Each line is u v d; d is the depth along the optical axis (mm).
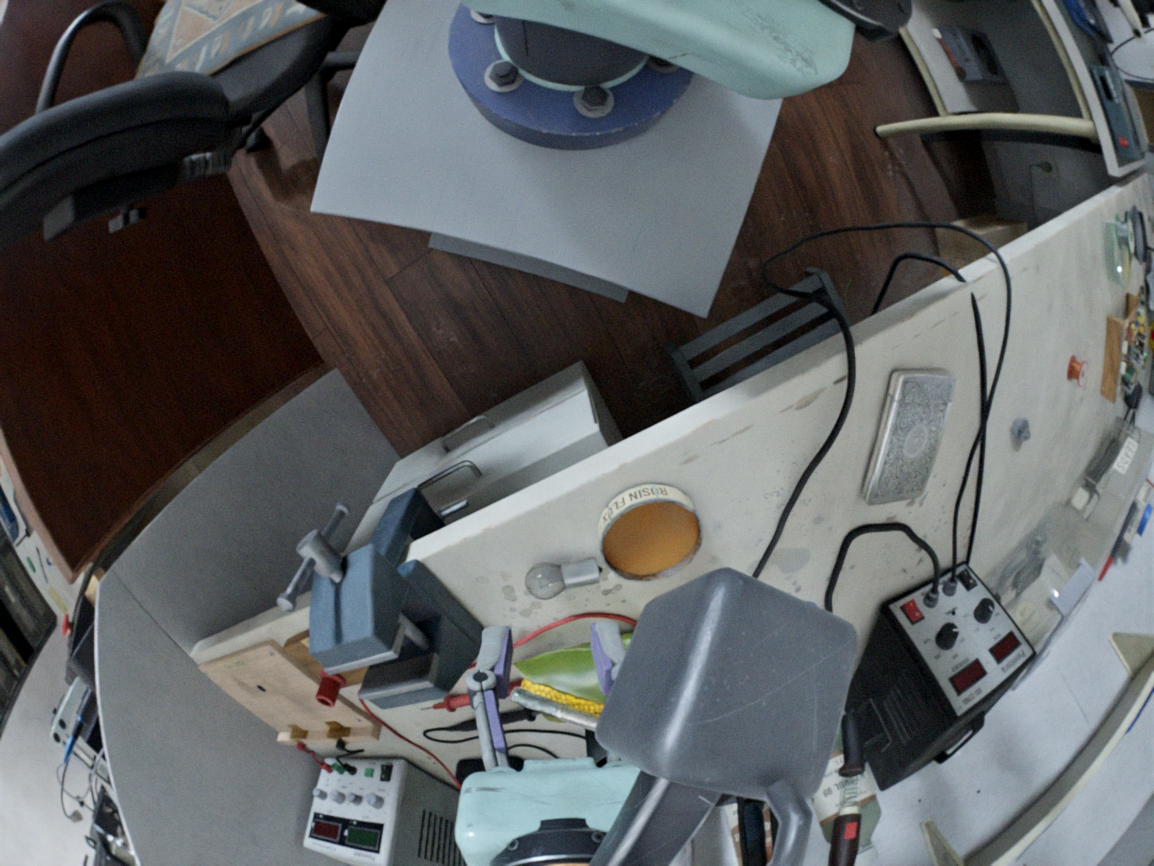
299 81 325
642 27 99
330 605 203
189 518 421
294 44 272
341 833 303
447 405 997
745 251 853
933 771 291
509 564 257
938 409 206
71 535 227
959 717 174
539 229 286
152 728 220
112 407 338
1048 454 252
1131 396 196
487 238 287
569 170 266
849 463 236
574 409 681
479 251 825
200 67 236
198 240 564
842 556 266
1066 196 364
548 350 949
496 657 159
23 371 167
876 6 65
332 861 312
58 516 212
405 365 946
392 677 212
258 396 670
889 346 200
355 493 823
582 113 210
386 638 189
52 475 213
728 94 234
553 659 275
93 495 279
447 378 967
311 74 340
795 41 88
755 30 88
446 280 864
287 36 261
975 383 212
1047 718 193
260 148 647
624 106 209
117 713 184
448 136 248
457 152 254
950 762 282
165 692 267
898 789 308
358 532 728
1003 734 244
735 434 223
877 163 723
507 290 882
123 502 329
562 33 130
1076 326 182
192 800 207
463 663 237
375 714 353
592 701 249
